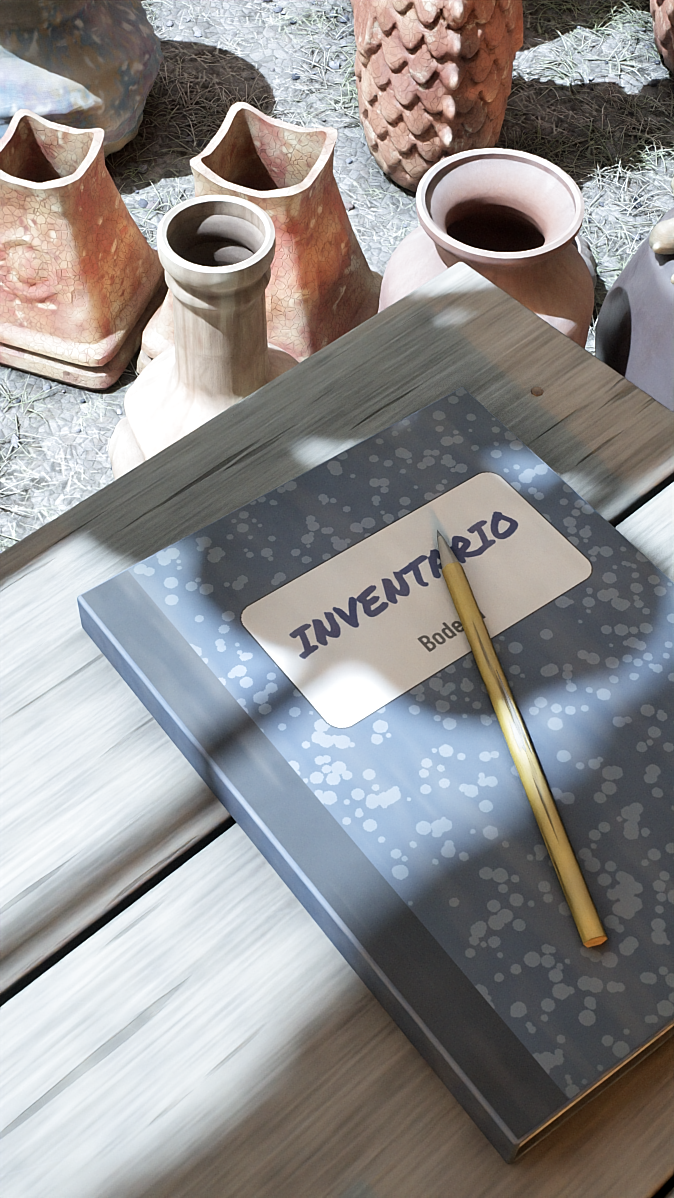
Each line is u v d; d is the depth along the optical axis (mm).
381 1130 451
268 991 475
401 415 617
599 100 2130
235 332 1426
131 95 1948
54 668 543
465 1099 448
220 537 555
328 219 1676
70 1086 457
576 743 508
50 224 1673
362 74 1924
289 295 1657
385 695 517
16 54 1854
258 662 524
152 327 1763
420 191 1472
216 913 490
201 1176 442
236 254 1445
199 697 515
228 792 498
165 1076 459
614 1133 452
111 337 1765
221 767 500
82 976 477
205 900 492
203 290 1375
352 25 2219
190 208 1408
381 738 507
